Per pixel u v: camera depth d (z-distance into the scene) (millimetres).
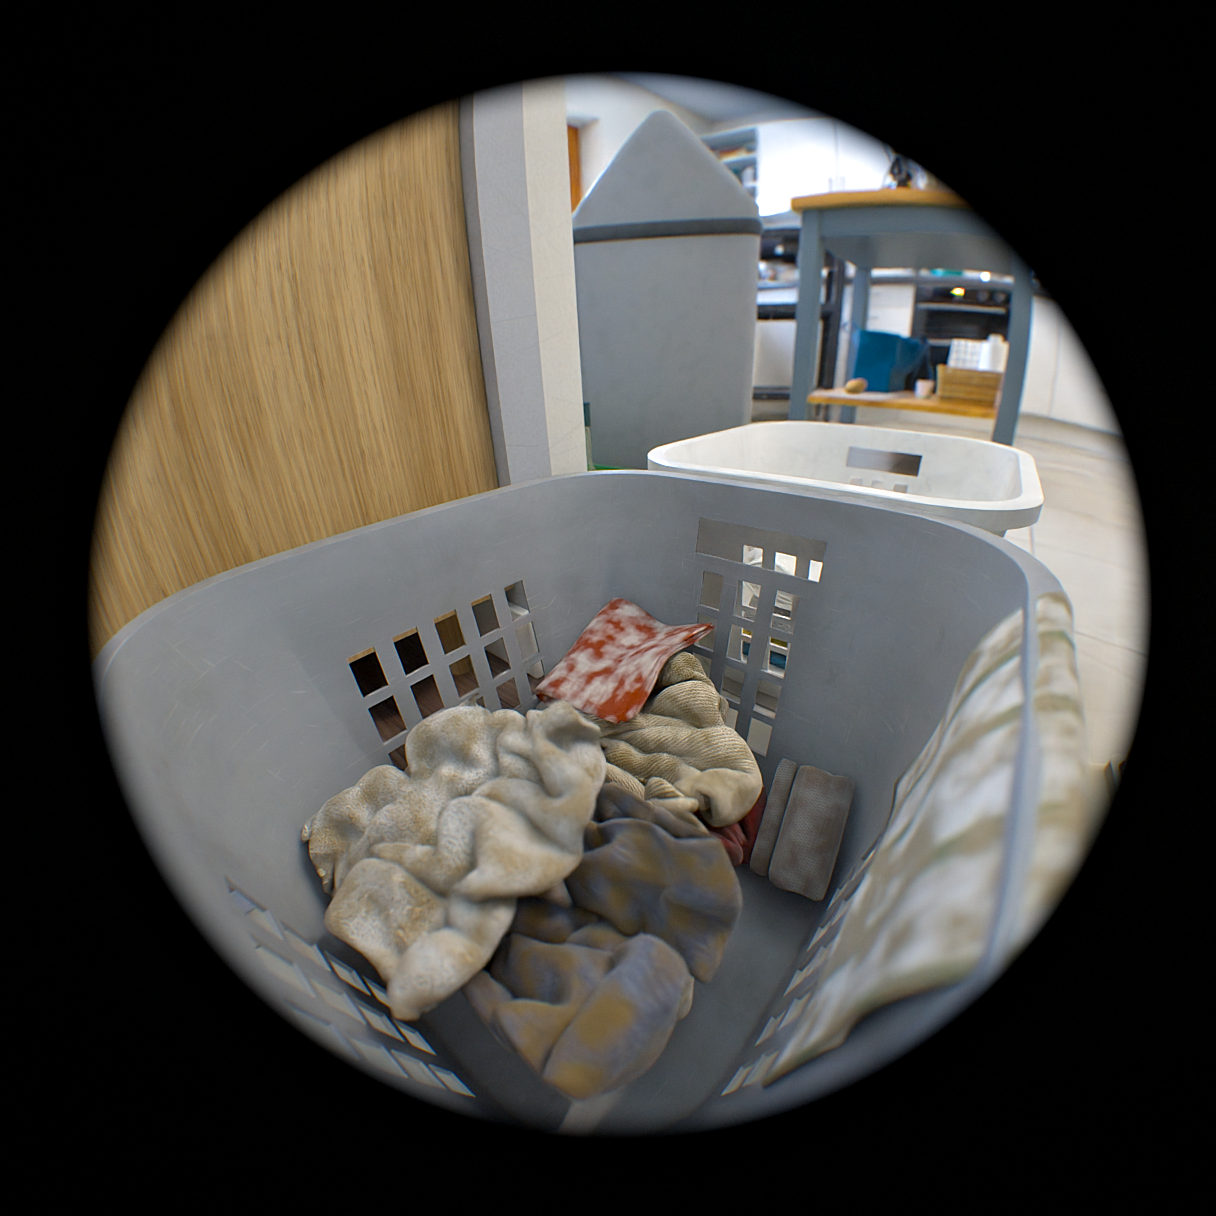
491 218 387
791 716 390
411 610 337
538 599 426
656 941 192
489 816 210
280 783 265
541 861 200
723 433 638
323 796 294
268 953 293
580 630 465
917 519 292
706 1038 252
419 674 348
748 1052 223
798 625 367
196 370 274
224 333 280
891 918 120
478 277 409
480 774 272
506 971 212
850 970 138
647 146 741
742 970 289
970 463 596
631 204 796
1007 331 2304
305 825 269
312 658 288
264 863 222
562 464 545
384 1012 210
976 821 112
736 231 788
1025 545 955
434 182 353
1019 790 103
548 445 521
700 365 917
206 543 314
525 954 211
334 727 304
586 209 810
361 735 320
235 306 279
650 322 893
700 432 979
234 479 317
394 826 243
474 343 437
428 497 449
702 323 879
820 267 1421
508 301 429
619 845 240
